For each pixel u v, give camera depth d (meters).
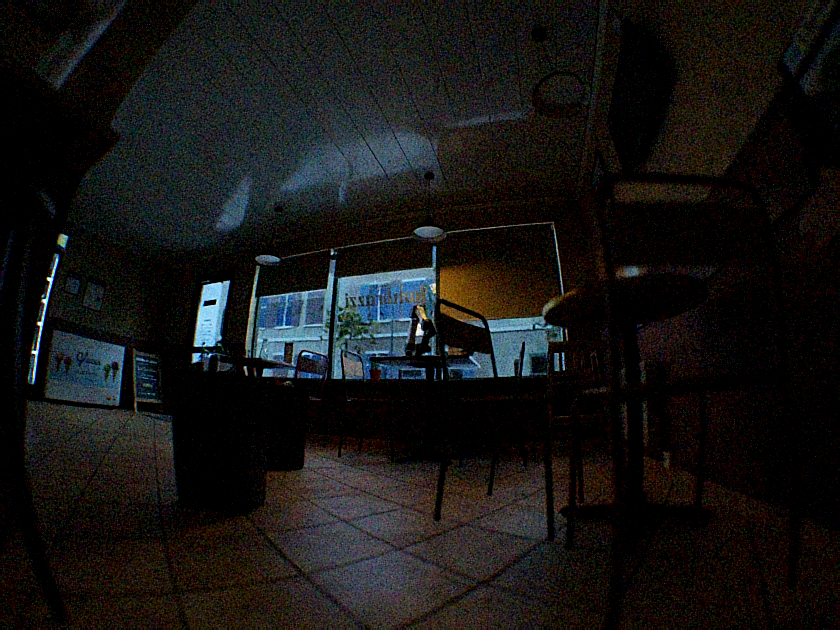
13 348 0.263
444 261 3.399
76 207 2.639
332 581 0.609
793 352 0.528
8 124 0.320
